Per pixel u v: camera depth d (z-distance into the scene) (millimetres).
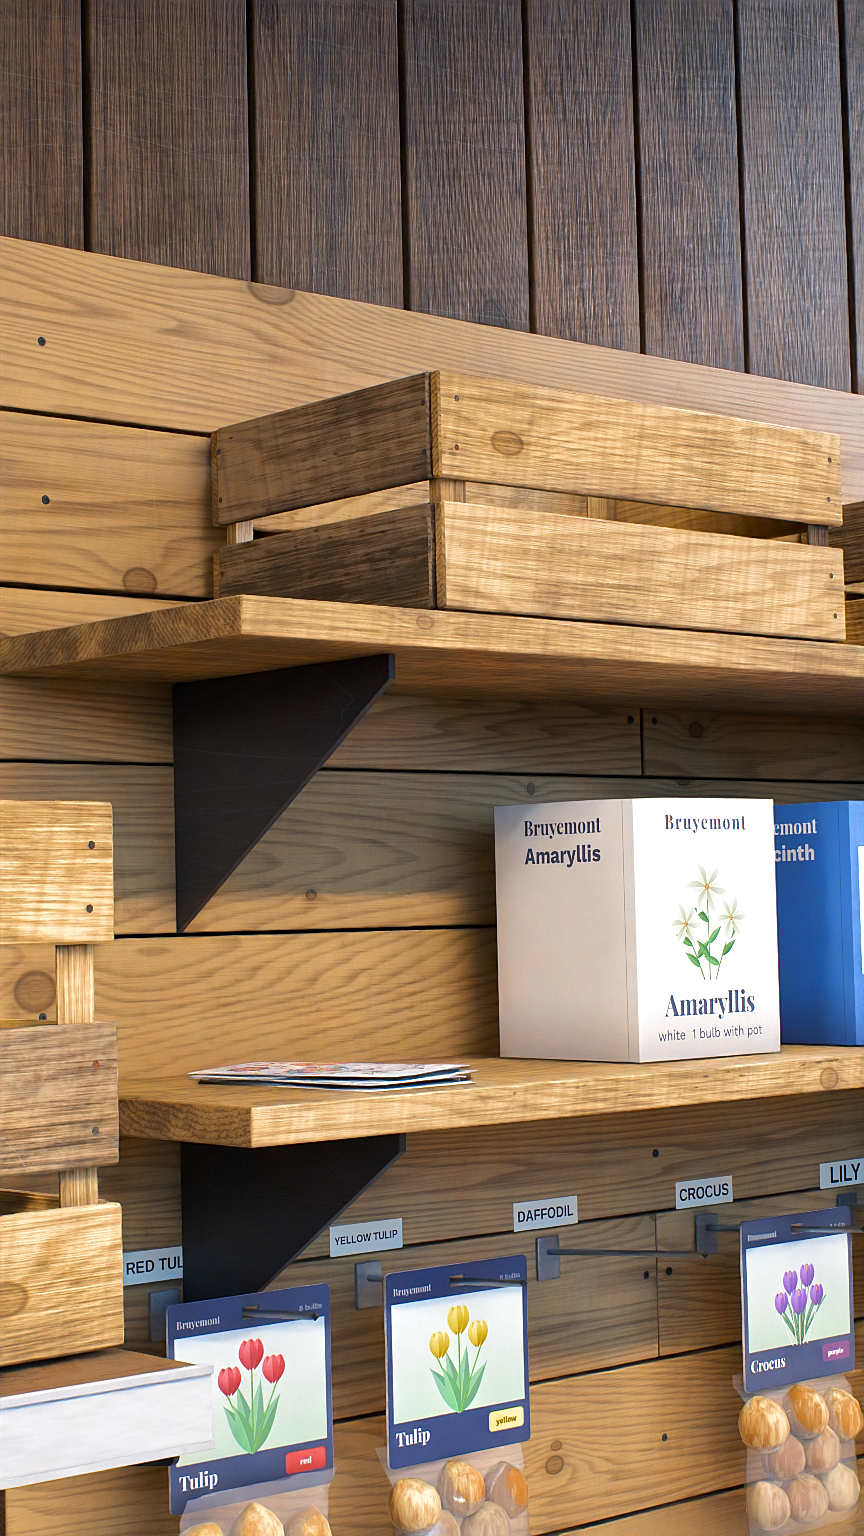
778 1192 2177
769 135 2288
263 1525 1647
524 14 2092
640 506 2015
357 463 1666
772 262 2280
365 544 1658
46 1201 1253
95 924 1223
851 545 2187
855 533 2183
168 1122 1521
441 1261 1916
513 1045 1871
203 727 1752
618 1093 1660
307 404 1710
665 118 2195
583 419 1692
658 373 2135
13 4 1755
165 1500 1737
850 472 2297
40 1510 1670
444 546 1602
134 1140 1739
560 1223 2000
